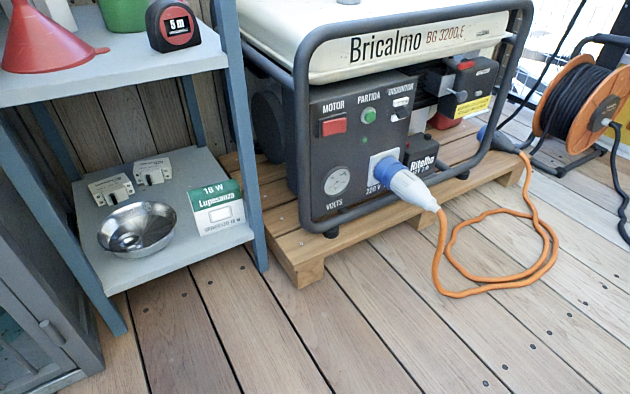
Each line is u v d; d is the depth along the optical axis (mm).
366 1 791
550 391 693
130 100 955
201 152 1034
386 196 903
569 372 722
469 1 820
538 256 954
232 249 945
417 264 924
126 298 837
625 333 790
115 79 494
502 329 790
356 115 701
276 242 837
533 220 1034
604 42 1104
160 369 705
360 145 753
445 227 711
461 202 1115
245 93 607
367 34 638
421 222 994
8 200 584
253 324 784
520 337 776
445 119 1214
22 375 661
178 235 786
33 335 577
